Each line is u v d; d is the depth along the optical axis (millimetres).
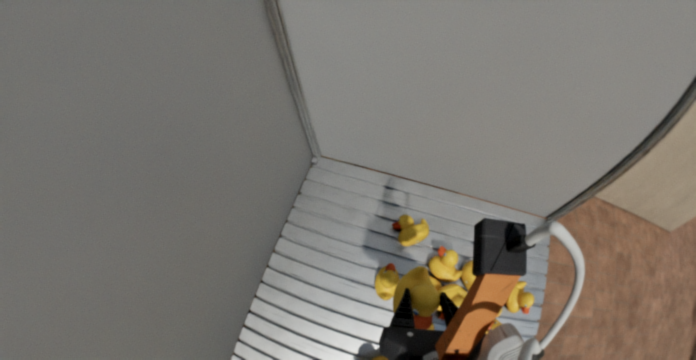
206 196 386
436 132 557
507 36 299
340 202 761
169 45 232
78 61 126
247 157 478
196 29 262
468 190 718
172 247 325
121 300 225
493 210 711
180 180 321
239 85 392
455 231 693
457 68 392
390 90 497
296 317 613
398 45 396
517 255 136
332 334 588
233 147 427
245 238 541
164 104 258
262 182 560
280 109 549
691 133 455
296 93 570
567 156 436
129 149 223
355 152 754
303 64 507
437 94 461
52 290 117
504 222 146
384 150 694
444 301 275
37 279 98
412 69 431
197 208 370
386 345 202
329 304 626
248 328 609
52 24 77
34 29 59
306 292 644
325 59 477
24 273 81
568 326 1058
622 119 281
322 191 781
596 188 444
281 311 621
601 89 271
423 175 735
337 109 607
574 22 217
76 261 158
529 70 328
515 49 310
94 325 171
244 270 564
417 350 185
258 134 494
